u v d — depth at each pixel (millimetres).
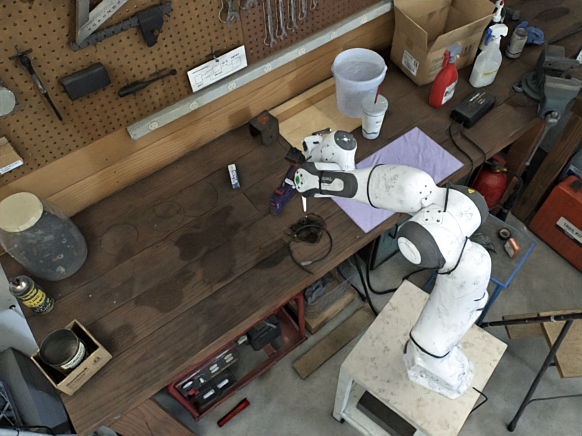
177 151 1837
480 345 1540
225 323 1490
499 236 2180
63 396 1379
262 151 1880
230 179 1806
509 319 2201
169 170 1837
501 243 2176
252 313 1507
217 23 1555
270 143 1897
